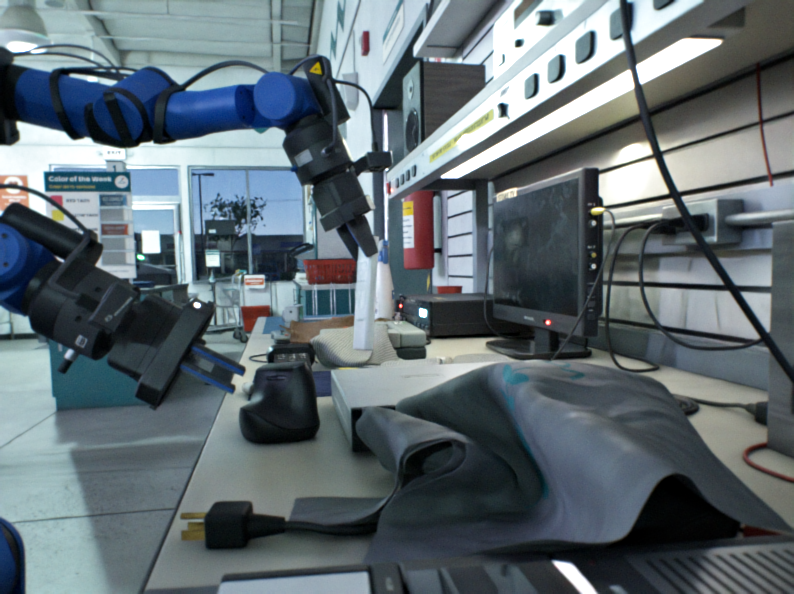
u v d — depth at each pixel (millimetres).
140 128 912
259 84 844
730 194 854
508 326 1465
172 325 622
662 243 941
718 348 794
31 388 5430
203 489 485
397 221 4212
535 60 773
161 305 625
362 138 4715
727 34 627
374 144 938
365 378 705
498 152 1235
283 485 490
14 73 949
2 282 570
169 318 623
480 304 1448
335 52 6481
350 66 5290
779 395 544
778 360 415
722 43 731
